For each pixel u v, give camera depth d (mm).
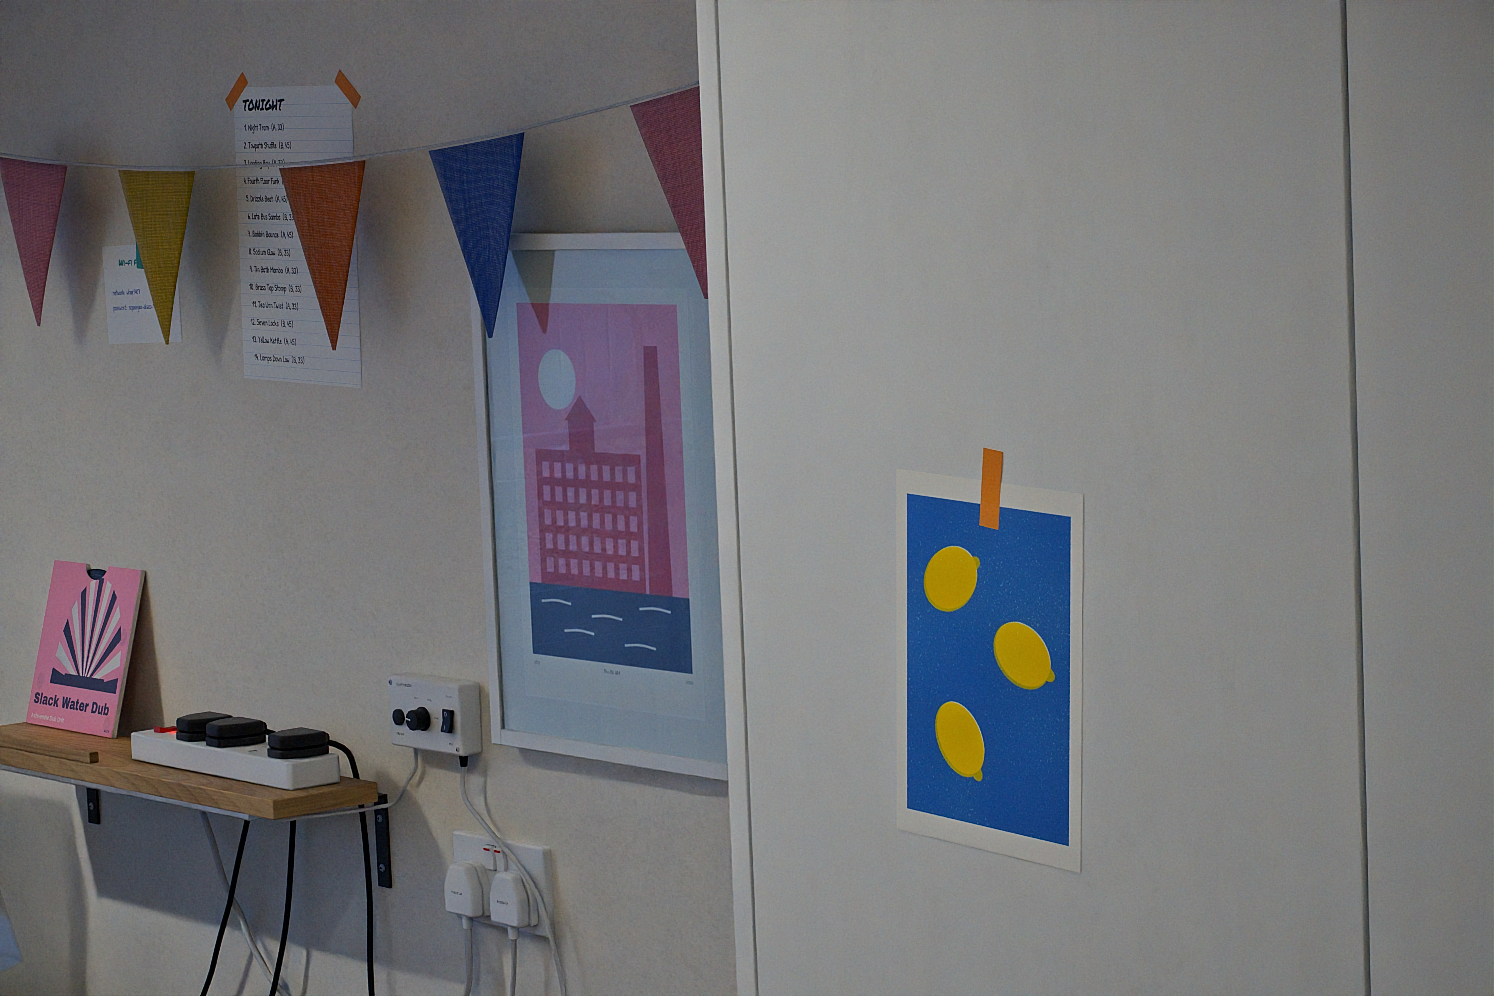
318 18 3688
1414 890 1879
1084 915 2059
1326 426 1894
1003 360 2066
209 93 3849
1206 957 1992
